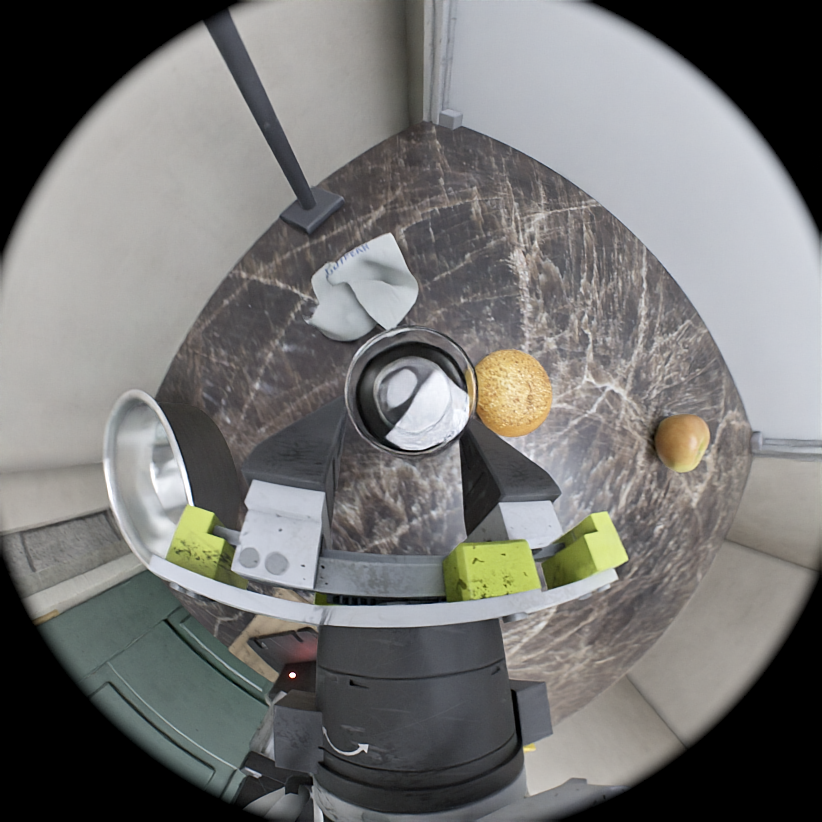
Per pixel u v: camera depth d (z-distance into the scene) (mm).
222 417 223
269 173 281
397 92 275
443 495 218
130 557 227
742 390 207
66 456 158
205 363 227
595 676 195
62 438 146
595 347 223
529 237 231
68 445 162
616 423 219
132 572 216
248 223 333
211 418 224
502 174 237
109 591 141
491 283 227
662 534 210
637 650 195
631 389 221
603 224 232
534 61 84
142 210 141
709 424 216
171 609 236
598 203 235
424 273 229
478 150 240
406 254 230
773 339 103
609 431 219
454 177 236
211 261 322
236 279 232
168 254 232
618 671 192
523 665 203
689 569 203
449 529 216
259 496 60
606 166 174
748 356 166
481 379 197
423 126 245
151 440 217
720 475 211
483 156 239
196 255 285
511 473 85
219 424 223
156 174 120
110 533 194
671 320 225
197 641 225
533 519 73
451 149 240
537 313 226
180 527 54
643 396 220
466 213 233
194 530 56
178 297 304
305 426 88
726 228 95
